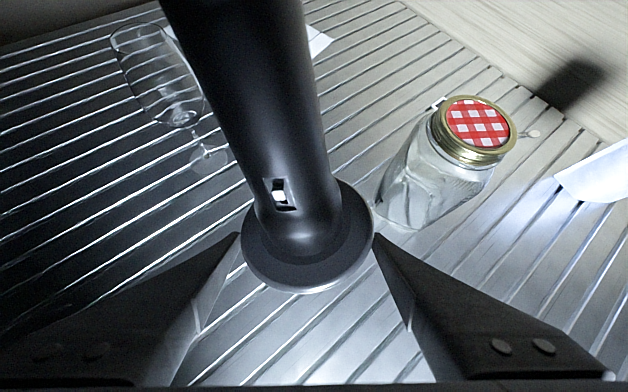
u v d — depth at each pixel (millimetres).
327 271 110
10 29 1163
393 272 99
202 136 485
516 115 579
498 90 611
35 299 347
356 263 111
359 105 553
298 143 68
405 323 86
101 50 562
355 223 122
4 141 446
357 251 114
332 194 99
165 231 413
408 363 361
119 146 461
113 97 507
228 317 368
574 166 476
